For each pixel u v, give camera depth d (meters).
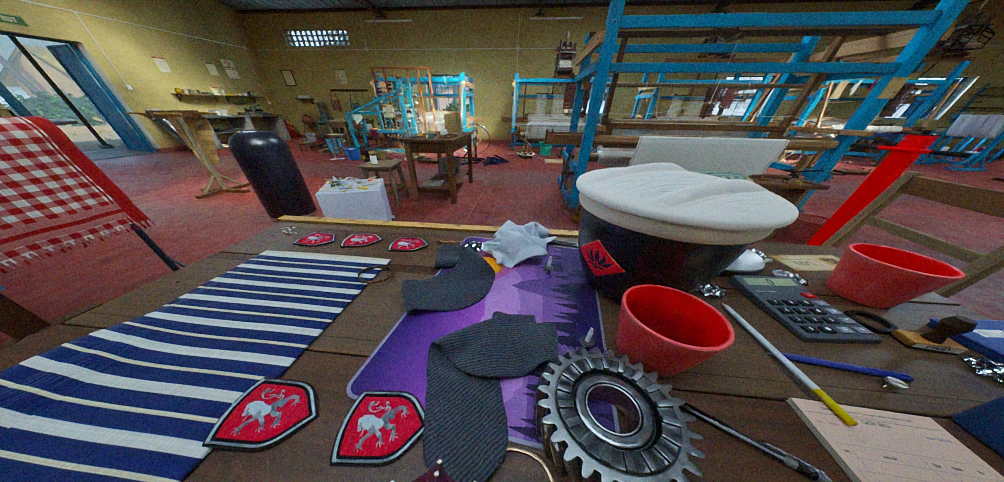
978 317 0.410
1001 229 2.400
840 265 0.449
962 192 0.804
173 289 0.445
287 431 0.249
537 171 4.357
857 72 1.812
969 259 0.760
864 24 1.672
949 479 0.220
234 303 0.411
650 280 0.343
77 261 1.711
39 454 0.231
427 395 0.281
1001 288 1.580
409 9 6.206
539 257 0.533
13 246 0.807
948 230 2.363
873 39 1.986
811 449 0.246
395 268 0.512
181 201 2.787
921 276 0.371
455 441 0.244
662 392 0.253
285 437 0.246
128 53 4.934
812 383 0.290
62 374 0.284
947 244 0.806
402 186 2.835
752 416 0.272
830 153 2.127
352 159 5.007
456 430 0.252
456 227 0.672
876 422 0.260
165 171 4.003
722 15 1.716
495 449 0.235
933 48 4.640
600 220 0.342
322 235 0.628
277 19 6.699
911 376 0.308
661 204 0.277
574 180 2.482
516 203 2.874
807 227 2.071
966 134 4.906
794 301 0.414
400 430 0.252
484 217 2.494
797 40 5.880
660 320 0.351
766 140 2.108
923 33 1.673
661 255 0.311
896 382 0.294
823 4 5.510
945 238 2.209
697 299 0.313
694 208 0.269
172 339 0.345
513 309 0.408
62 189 0.883
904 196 3.321
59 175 0.876
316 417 0.264
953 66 5.856
